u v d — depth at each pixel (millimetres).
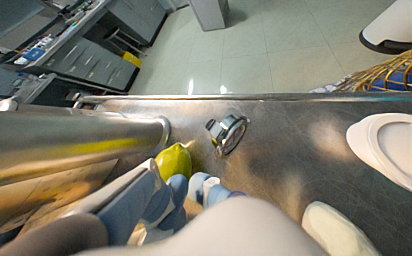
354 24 1007
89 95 272
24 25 1133
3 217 107
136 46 2299
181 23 2187
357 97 94
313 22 1166
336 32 1028
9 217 111
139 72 1838
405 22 681
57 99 1326
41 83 973
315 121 129
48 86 1272
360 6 1073
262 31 1349
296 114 138
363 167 102
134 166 178
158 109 219
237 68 1209
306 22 1196
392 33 750
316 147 118
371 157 80
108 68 1416
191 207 129
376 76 441
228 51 1379
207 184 86
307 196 104
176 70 1541
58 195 136
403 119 82
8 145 66
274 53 1144
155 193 54
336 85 613
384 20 768
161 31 2319
